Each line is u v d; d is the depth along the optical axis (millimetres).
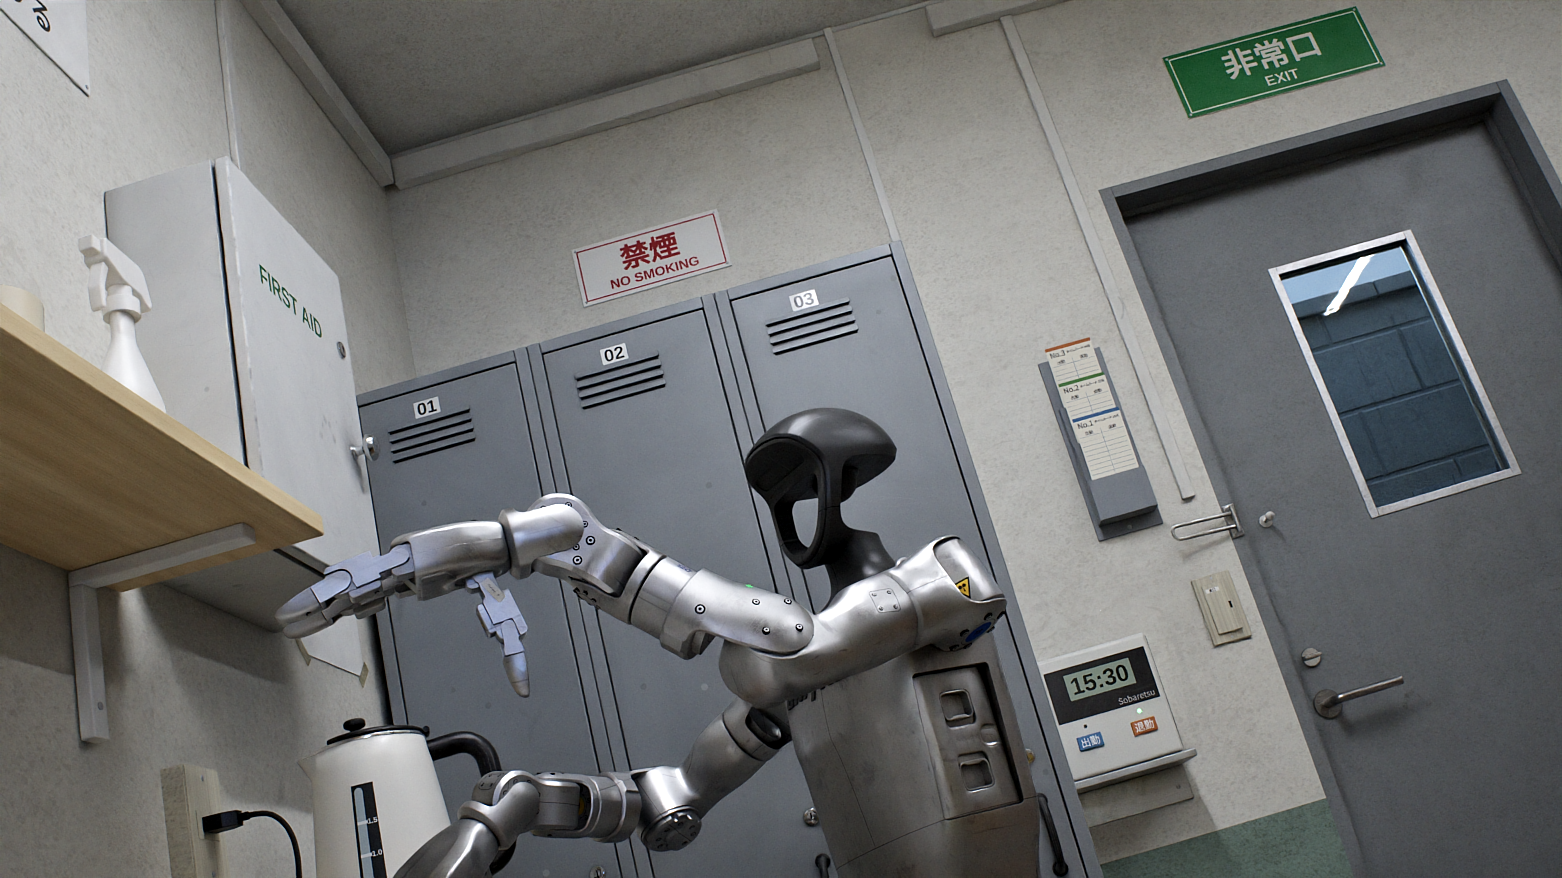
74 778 1166
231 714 1499
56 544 1181
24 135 1381
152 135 1708
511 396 2085
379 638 2043
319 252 2264
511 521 1028
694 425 2035
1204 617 2326
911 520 1949
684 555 1971
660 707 1903
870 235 2643
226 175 1516
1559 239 2533
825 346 2052
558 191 2756
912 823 1111
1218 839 2209
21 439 990
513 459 2051
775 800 1843
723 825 1840
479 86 2695
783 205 2686
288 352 1557
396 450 2077
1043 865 1775
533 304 2678
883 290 2072
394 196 2798
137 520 1178
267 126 2167
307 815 1618
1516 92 2587
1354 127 2602
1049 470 2449
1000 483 2451
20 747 1102
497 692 1936
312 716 1717
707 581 1027
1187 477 2403
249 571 1449
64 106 1486
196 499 1169
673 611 1009
